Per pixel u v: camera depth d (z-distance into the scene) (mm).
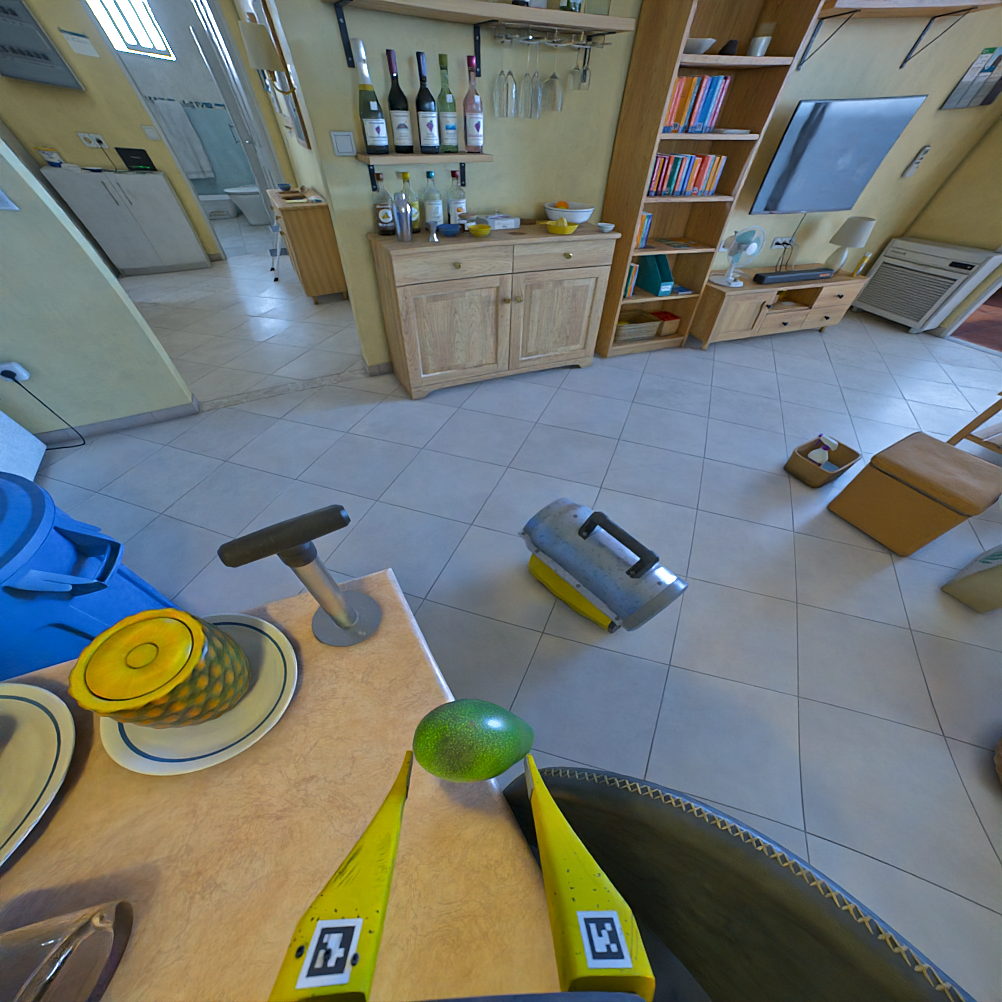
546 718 1246
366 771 416
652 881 398
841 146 2335
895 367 2966
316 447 2100
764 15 1851
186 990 318
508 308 2175
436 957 326
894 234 3330
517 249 1933
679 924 412
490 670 1351
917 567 1668
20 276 1587
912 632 1457
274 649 496
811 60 2105
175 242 3890
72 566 944
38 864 363
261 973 321
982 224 3022
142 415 2166
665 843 329
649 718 1249
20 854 367
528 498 1892
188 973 322
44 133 3372
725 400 2511
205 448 2081
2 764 405
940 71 2443
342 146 1642
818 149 2291
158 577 1539
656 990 456
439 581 1584
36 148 3339
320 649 510
